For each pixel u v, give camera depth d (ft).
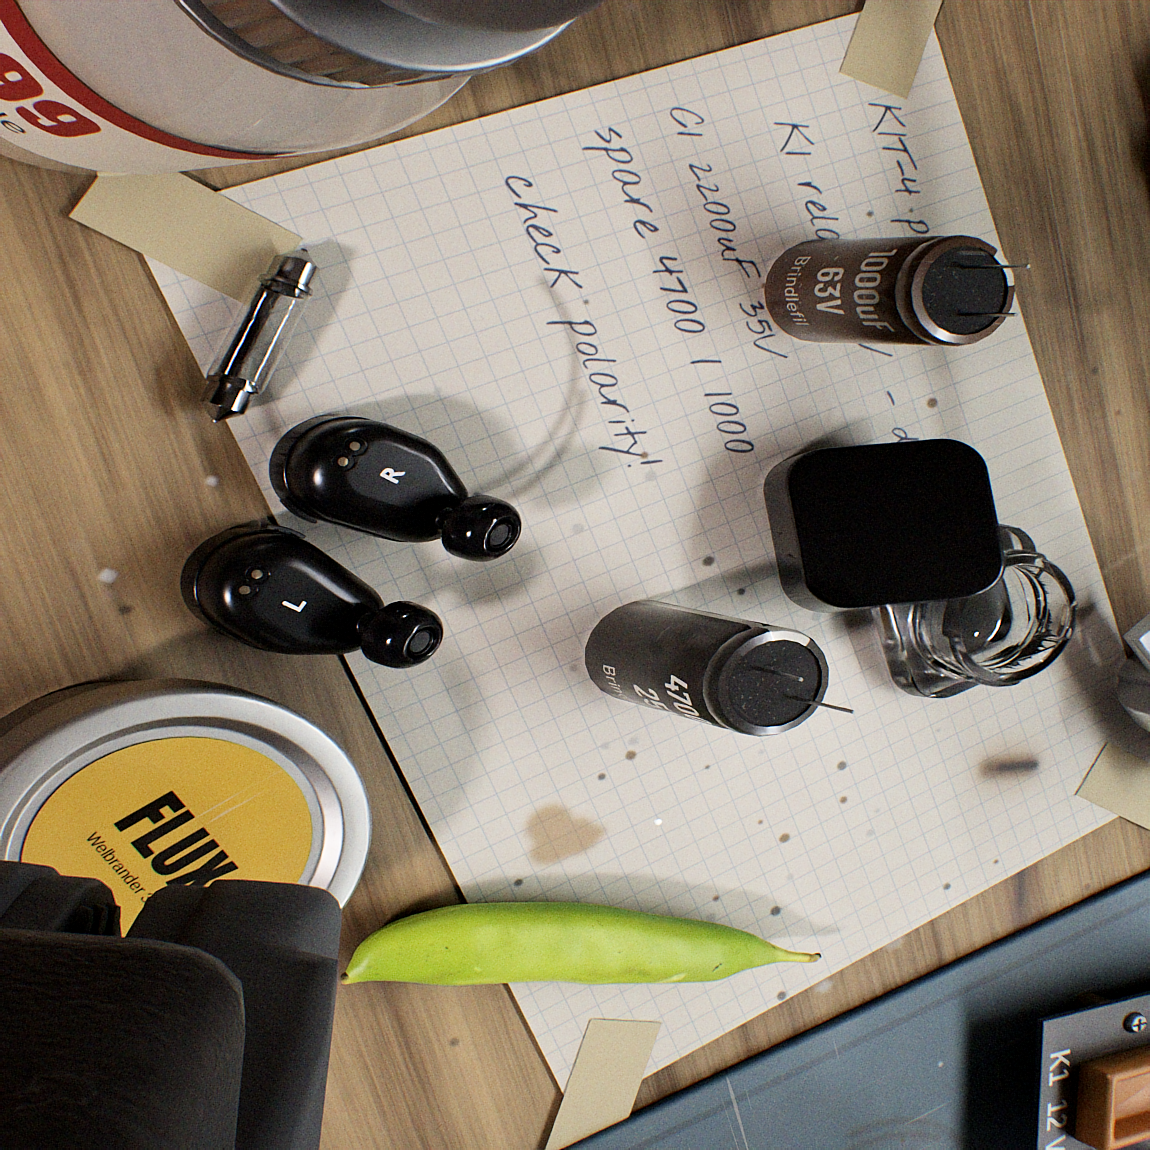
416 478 0.973
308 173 0.964
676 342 1.093
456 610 1.052
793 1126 1.237
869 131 1.135
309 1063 0.350
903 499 1.110
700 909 1.176
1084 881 1.349
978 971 1.297
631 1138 1.171
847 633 1.195
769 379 1.131
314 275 0.951
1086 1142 1.303
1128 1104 1.329
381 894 1.064
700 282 1.094
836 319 1.079
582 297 1.057
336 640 0.967
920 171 1.160
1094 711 1.319
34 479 0.925
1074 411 1.263
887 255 1.045
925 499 1.112
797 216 1.120
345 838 0.953
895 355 1.175
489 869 1.093
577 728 1.106
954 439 1.211
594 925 1.088
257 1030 0.358
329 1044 0.392
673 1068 1.191
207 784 0.916
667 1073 1.189
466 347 1.027
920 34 1.140
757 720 1.024
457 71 0.661
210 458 0.968
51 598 0.940
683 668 1.027
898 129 1.146
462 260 1.016
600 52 1.039
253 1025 0.359
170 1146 0.181
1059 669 1.295
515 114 1.017
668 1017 1.178
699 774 1.157
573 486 1.076
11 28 0.716
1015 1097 1.338
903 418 1.187
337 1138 1.078
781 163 1.108
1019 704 1.282
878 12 1.122
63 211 0.910
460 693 1.063
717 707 1.010
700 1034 1.193
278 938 0.400
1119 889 1.356
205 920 0.403
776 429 1.140
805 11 1.101
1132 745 1.344
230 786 0.922
